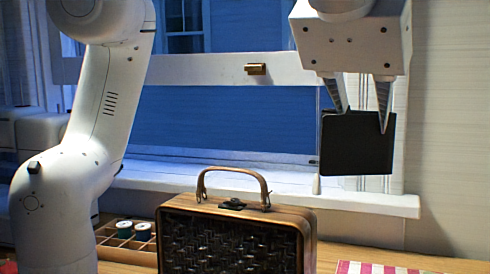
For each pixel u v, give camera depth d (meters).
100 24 0.389
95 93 0.527
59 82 1.151
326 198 0.829
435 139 0.807
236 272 0.610
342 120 0.581
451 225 0.823
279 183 0.923
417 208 0.773
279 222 0.566
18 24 1.080
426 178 0.824
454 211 0.817
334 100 0.570
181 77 1.021
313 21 0.469
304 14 0.473
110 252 0.807
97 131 0.531
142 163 1.175
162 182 0.956
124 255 0.798
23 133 0.851
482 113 0.772
